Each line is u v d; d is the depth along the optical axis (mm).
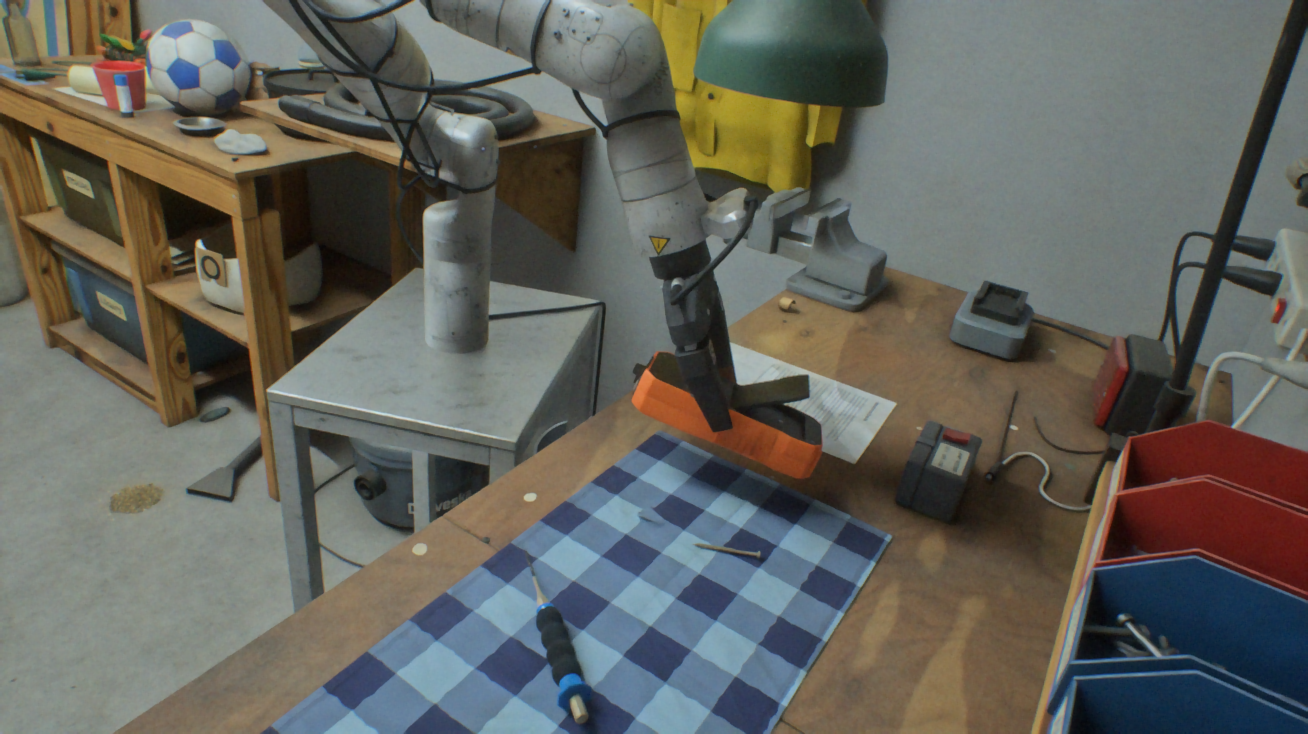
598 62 635
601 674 608
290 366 1936
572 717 572
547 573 694
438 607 646
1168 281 1256
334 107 1532
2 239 2689
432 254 1110
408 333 1210
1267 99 523
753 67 567
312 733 539
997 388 1099
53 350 2549
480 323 1174
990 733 603
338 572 1868
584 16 632
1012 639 690
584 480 816
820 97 564
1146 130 1206
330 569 1873
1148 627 463
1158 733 382
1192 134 1178
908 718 606
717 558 735
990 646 680
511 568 693
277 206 2344
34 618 1664
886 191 1450
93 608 1701
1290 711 355
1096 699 392
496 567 693
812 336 1176
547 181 1719
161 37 1848
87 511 1947
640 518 770
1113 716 390
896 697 622
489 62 1849
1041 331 1291
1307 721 346
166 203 2259
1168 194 1218
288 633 609
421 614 638
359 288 2200
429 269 1125
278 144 1841
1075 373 1169
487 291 1167
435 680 586
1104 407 1009
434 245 1102
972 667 657
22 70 2059
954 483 800
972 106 1325
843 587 721
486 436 1004
